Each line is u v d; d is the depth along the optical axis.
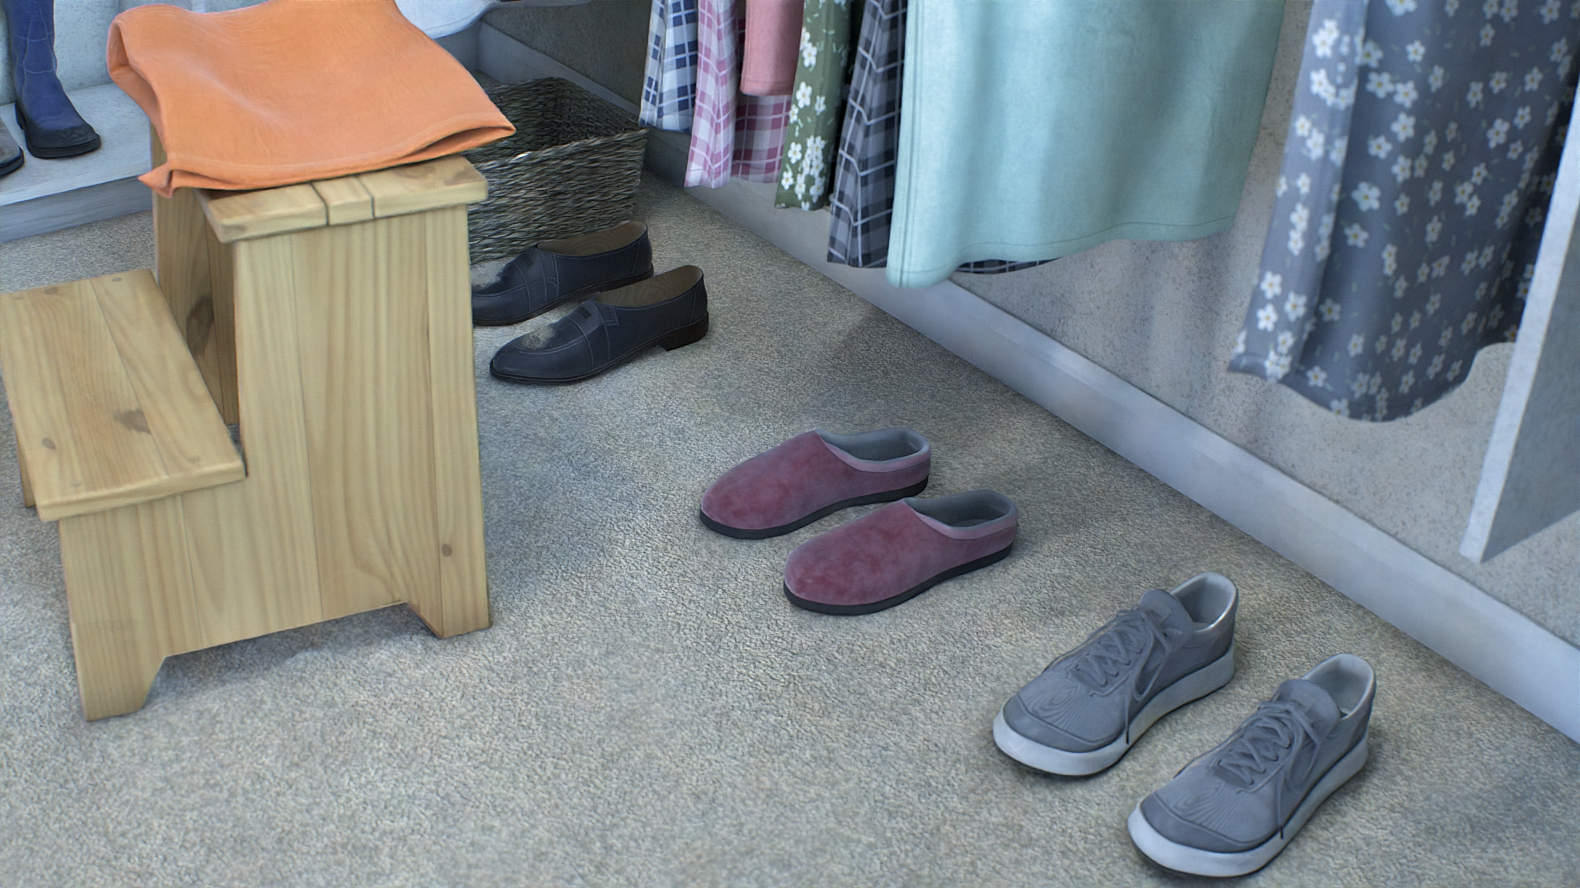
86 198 2.398
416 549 1.585
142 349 1.608
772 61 1.540
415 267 1.454
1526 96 1.191
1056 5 1.389
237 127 1.424
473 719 1.551
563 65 2.820
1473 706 1.639
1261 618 1.751
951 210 1.410
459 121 1.472
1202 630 1.593
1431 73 1.108
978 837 1.458
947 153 1.380
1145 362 1.961
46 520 1.385
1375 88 1.102
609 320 2.101
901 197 1.399
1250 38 1.540
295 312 1.421
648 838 1.435
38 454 1.439
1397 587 1.735
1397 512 1.727
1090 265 1.991
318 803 1.441
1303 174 1.097
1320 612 1.765
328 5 1.622
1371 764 1.560
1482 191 1.211
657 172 2.655
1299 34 1.669
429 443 1.540
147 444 1.464
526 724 1.550
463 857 1.400
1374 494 1.745
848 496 1.874
